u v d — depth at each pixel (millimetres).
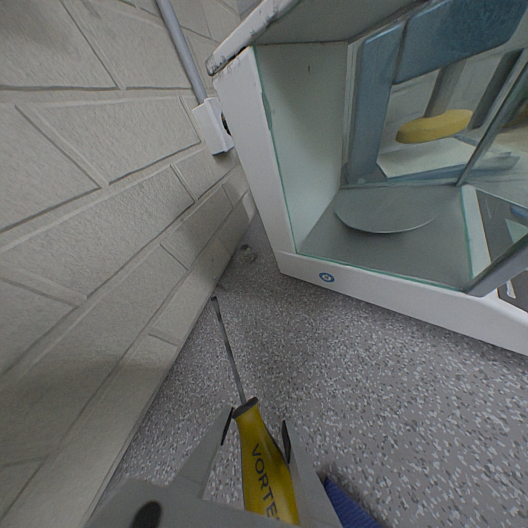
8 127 117
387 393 149
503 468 108
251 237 425
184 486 66
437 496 109
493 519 98
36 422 127
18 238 120
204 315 285
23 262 122
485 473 109
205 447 88
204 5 312
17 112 120
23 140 122
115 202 176
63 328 140
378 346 176
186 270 265
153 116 216
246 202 470
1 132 114
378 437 133
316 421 151
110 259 171
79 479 148
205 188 309
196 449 85
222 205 360
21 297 121
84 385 152
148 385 206
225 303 290
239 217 431
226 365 213
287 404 166
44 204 131
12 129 118
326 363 180
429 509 107
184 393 204
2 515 113
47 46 134
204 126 292
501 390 131
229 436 162
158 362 219
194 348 245
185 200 264
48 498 132
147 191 208
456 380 142
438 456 119
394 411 141
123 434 180
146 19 209
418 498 110
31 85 126
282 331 221
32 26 127
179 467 158
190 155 275
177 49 245
